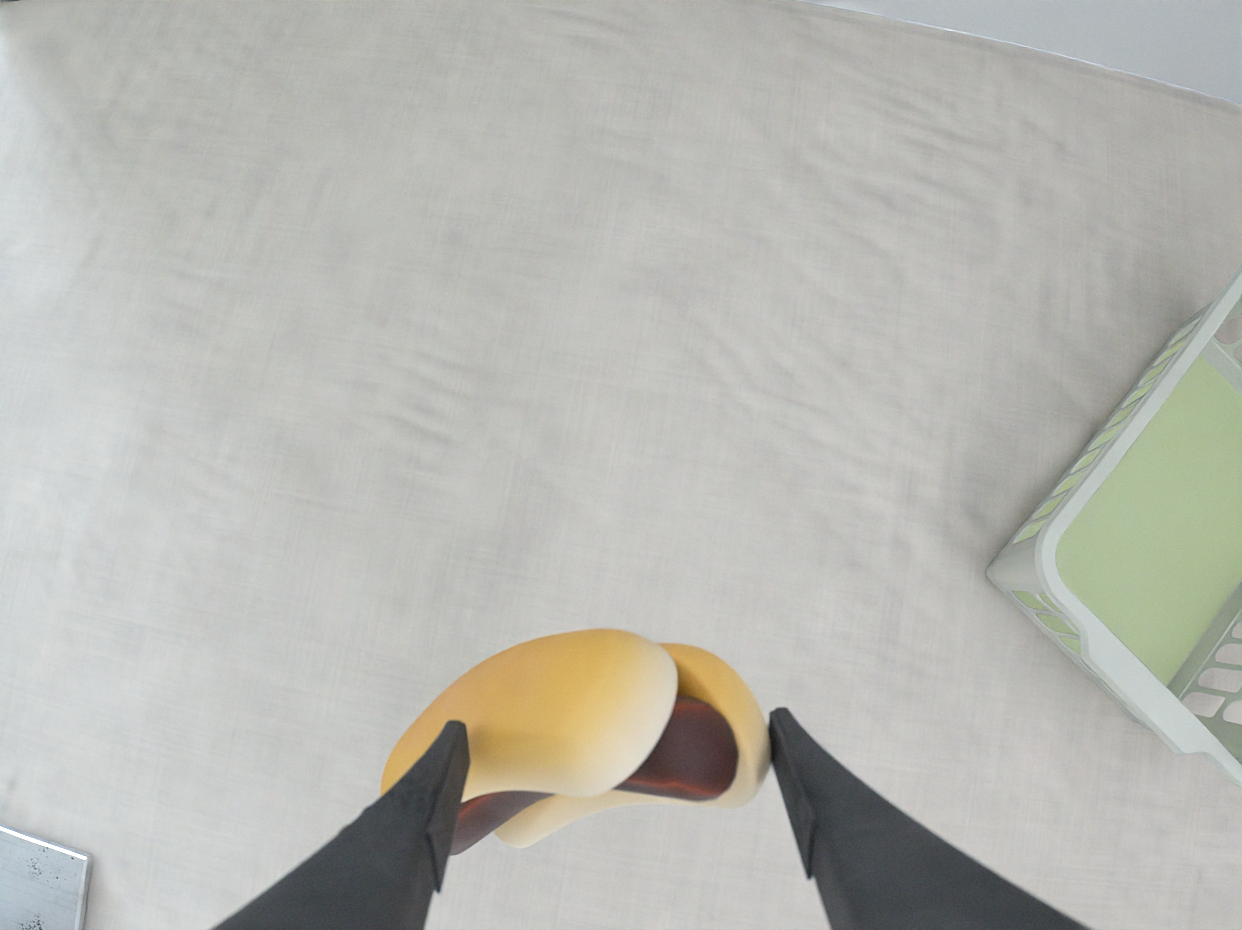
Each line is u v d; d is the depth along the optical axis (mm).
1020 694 462
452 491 487
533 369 502
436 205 524
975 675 465
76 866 435
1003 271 513
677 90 539
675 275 513
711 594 475
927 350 503
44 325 511
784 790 169
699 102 538
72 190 530
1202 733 351
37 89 549
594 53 546
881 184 525
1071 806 449
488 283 513
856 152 530
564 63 544
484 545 481
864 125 534
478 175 528
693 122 535
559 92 540
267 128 537
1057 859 443
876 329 506
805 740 171
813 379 500
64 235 523
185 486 489
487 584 477
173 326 509
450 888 443
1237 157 532
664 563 479
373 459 491
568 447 492
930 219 521
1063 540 477
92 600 475
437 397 499
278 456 492
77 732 459
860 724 460
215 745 459
